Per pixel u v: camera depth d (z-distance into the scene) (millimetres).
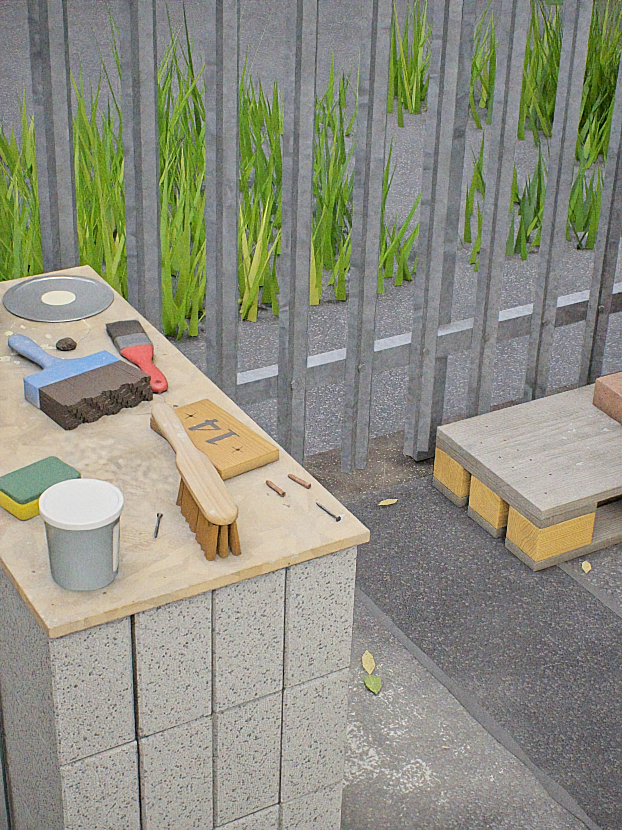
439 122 2834
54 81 2406
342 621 1909
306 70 2634
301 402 2964
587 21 2900
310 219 2776
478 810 2361
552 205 3068
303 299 2853
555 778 2429
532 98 5223
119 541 1735
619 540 3021
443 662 2679
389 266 4133
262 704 1907
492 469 2984
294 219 2763
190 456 1862
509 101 2901
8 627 1841
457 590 2869
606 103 5258
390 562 2944
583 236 4367
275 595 1829
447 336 3103
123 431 2042
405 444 3175
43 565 1765
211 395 2138
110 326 2289
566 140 3020
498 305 3116
